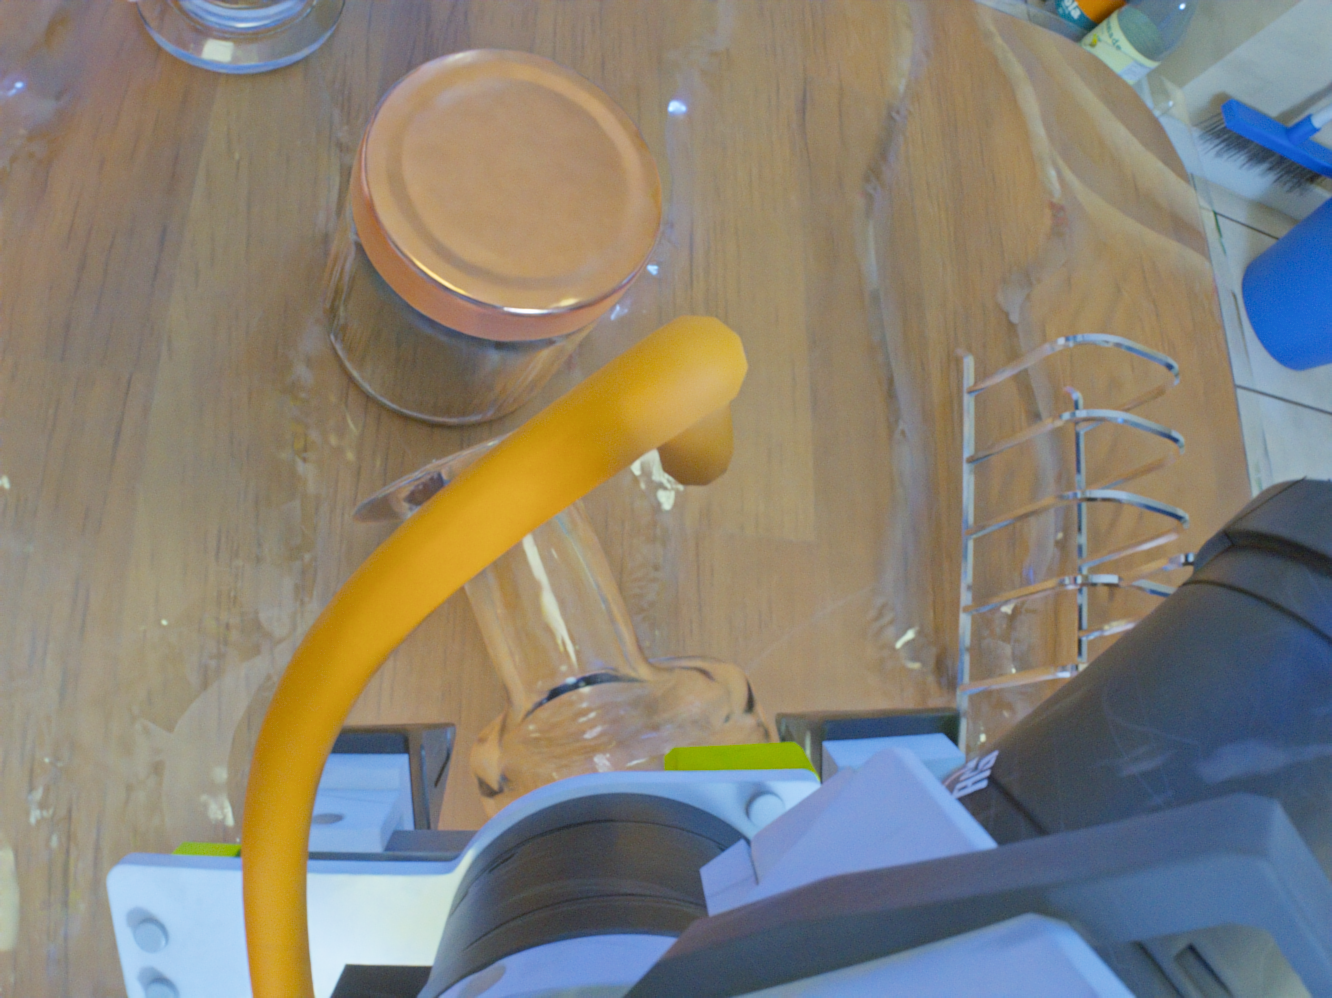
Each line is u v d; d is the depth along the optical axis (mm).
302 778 93
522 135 249
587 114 258
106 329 280
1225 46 1448
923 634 352
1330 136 1603
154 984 156
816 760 201
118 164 293
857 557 350
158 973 158
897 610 350
